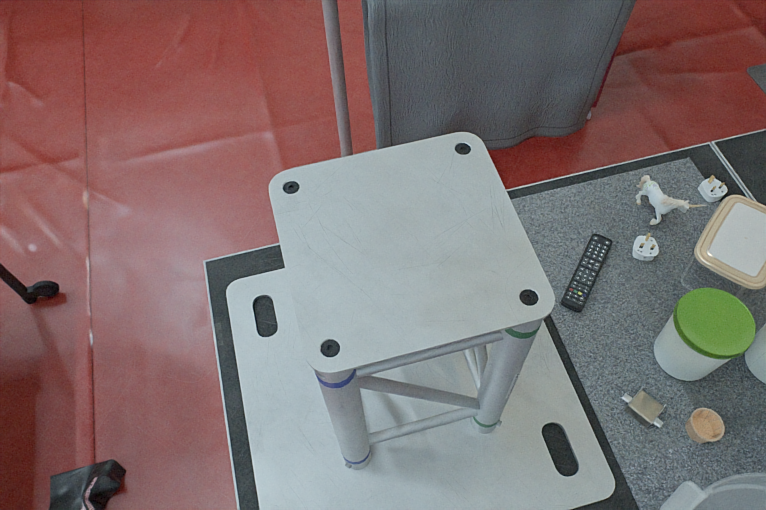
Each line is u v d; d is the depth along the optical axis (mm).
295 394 1218
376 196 837
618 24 1819
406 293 760
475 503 1106
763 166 1495
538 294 756
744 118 2380
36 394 1874
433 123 1952
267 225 2175
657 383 1220
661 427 1175
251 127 2417
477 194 835
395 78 1764
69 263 2113
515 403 1198
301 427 1184
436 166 862
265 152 2349
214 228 2173
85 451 1781
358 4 2787
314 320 744
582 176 1492
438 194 837
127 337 1964
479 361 1064
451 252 789
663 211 1361
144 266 2099
